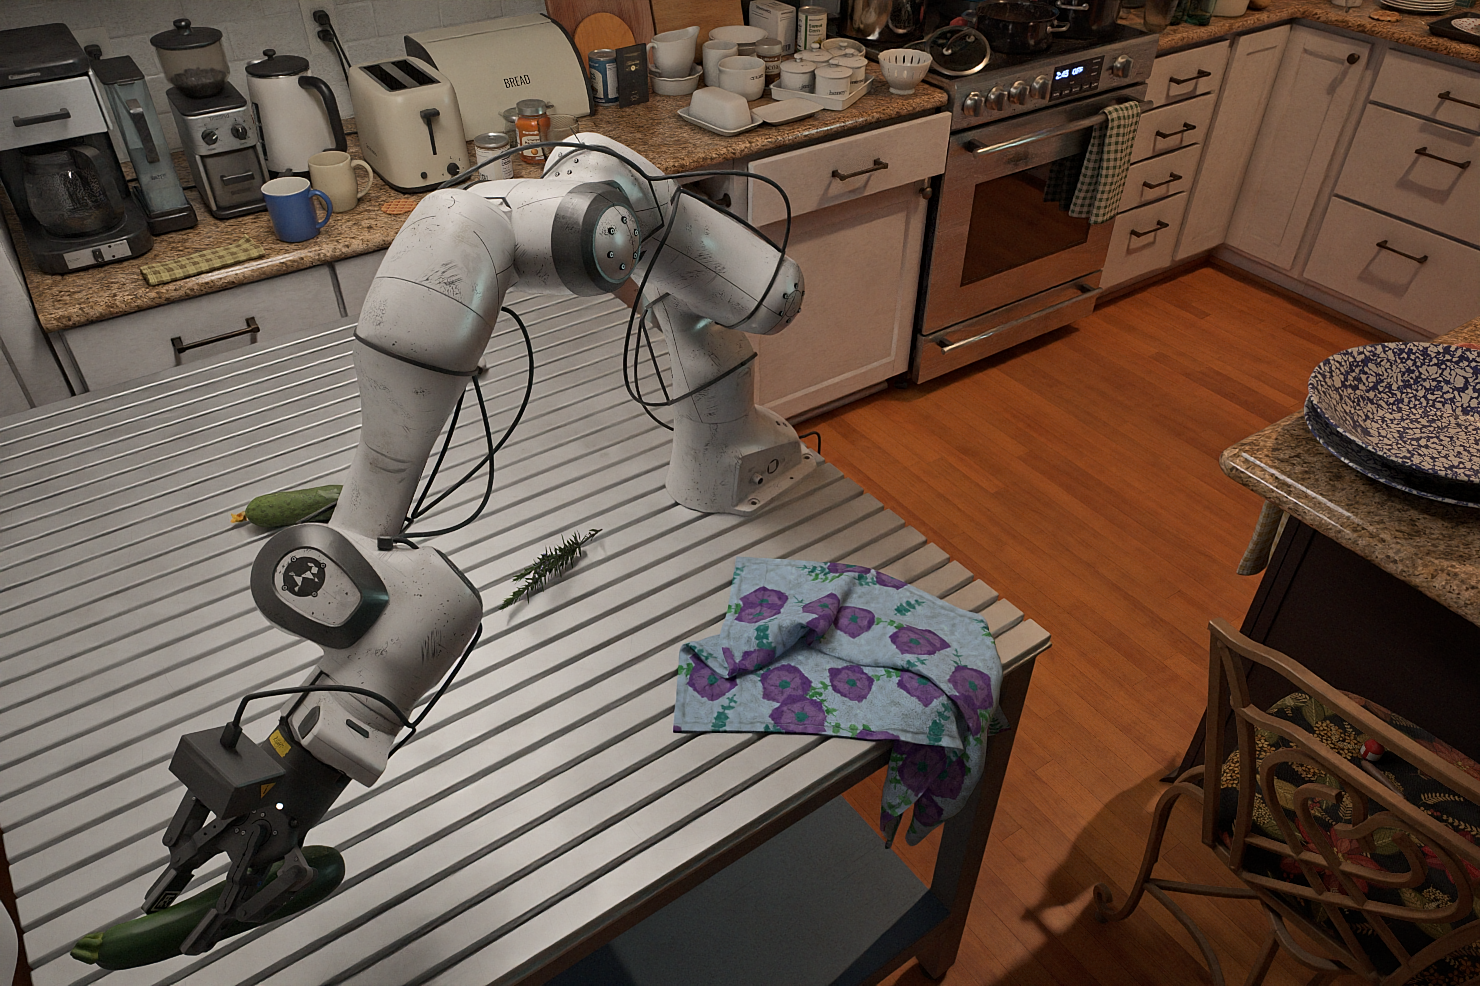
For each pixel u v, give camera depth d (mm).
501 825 1088
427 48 2304
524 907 1018
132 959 804
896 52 2610
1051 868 1976
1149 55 2925
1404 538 1315
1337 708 1024
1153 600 2528
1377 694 1668
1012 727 1400
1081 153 2983
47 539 1428
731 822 1092
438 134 2069
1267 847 1275
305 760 833
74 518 1462
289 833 835
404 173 2079
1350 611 1656
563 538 1359
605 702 1214
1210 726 1253
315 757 842
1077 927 1886
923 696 1190
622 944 1611
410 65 2153
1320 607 1699
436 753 1158
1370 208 3302
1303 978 1816
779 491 1500
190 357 1914
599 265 976
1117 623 2469
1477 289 3115
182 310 1863
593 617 1320
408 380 904
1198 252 3728
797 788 1125
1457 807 1362
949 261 2909
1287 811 1355
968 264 3231
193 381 1732
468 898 1025
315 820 852
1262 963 1387
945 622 1309
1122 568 2615
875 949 1607
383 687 852
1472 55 2901
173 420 1646
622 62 2443
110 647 1277
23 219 1907
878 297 2886
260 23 2247
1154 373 3310
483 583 1366
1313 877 1234
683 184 2514
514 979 976
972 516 2767
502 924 1005
